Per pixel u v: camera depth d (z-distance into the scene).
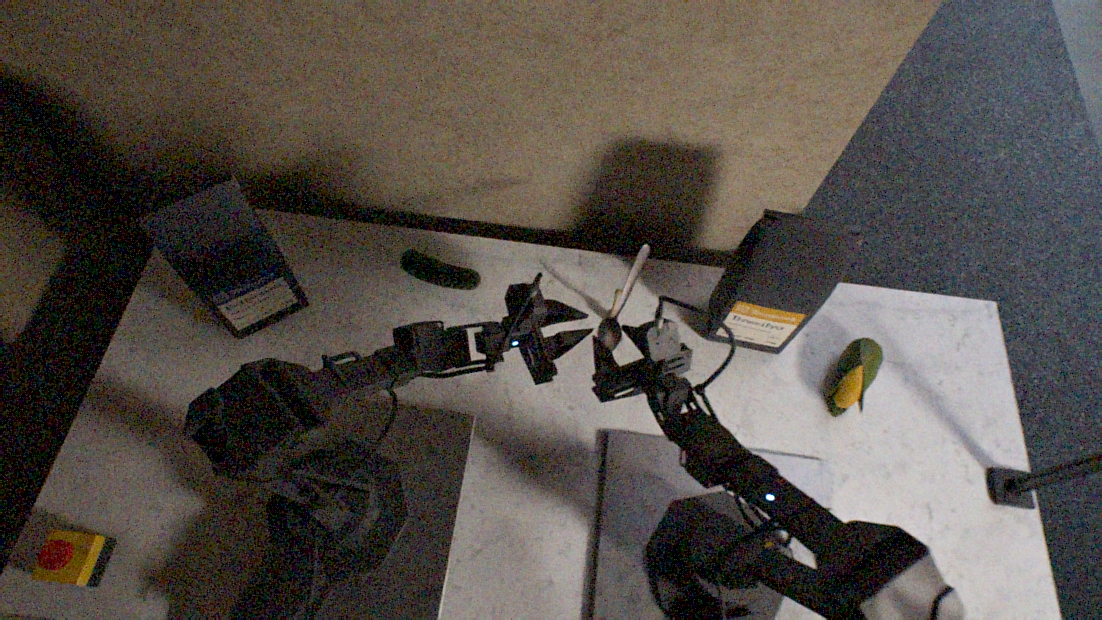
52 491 1.058
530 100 1.052
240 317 1.122
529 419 1.134
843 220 2.339
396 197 1.329
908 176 2.435
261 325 1.175
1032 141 2.526
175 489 1.064
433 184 1.277
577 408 1.145
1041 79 2.669
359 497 0.976
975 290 2.231
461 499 1.071
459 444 1.098
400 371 0.804
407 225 1.417
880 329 1.232
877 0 0.836
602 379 0.924
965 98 2.613
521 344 0.961
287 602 0.937
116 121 1.218
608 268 1.271
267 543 1.021
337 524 0.938
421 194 1.311
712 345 1.206
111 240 1.470
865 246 2.294
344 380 0.742
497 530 1.052
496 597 1.009
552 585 1.019
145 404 1.124
